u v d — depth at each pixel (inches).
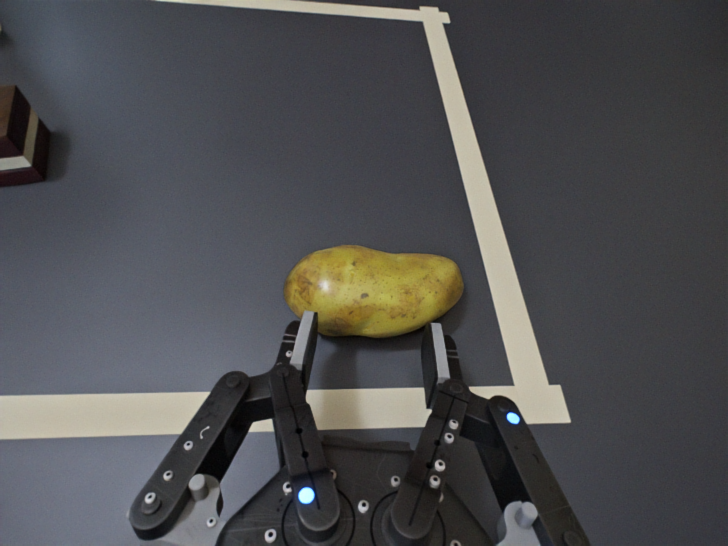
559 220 12.22
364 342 9.58
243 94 13.84
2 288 9.41
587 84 16.21
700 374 9.99
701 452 8.99
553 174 13.25
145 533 4.42
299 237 10.97
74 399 8.31
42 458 7.72
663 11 20.29
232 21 16.10
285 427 5.34
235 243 10.67
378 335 8.62
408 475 4.93
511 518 5.10
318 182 12.08
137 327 9.24
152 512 4.47
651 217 12.66
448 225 11.70
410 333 9.81
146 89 13.50
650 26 19.32
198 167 11.93
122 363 8.79
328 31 16.39
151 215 10.88
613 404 9.38
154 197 11.20
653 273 11.51
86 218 10.63
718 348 10.43
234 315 9.62
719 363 10.20
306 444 5.16
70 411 8.19
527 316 10.36
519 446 5.65
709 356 10.28
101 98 13.06
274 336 9.44
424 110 14.34
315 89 14.36
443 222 11.74
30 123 11.05
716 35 19.49
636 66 17.29
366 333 8.65
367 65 15.43
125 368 8.74
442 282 8.72
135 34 15.03
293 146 12.77
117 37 14.83
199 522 4.74
